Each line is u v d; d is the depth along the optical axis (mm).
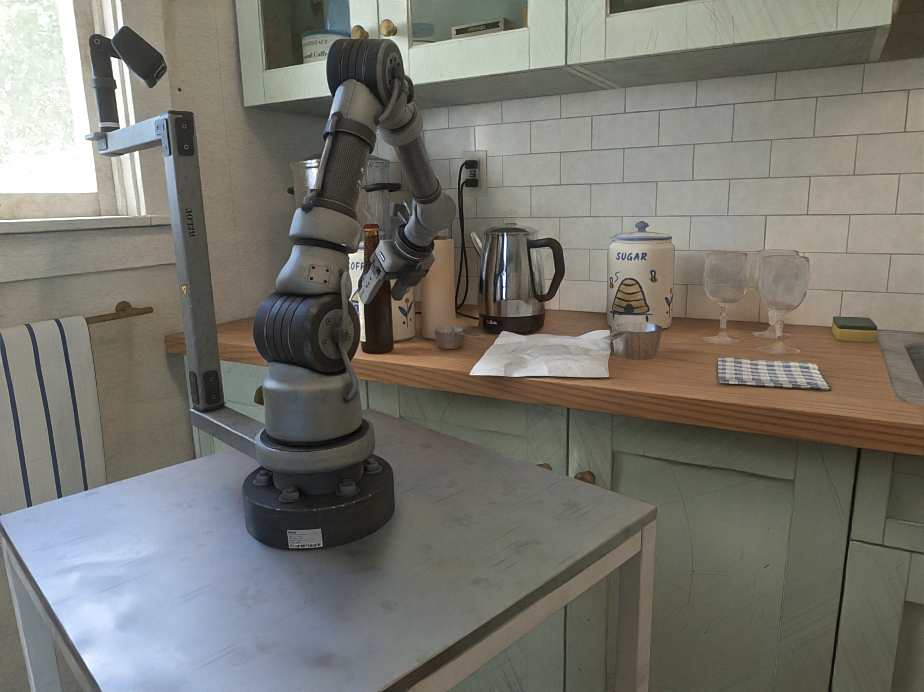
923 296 1249
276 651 521
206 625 555
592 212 1533
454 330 1272
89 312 1301
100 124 979
